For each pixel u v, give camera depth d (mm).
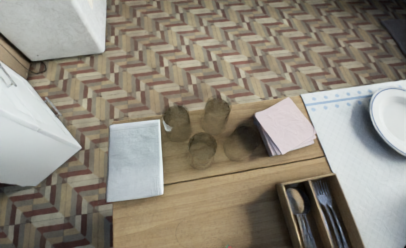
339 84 1528
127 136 514
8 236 1061
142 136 515
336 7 1885
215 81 1504
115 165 484
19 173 1002
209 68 1550
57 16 1190
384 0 1968
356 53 1661
